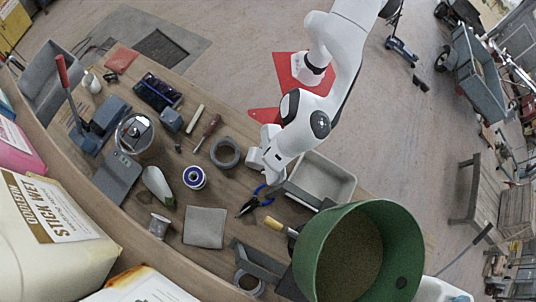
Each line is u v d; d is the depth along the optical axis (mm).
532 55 2591
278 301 690
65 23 1869
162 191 687
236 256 526
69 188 293
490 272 1681
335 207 352
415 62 2529
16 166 201
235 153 824
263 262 721
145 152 669
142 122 658
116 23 1953
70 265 158
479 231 1569
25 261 92
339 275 356
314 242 293
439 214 1906
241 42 2087
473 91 1919
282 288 445
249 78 1971
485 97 1825
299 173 838
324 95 1065
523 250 2051
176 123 763
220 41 2053
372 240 387
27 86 854
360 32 415
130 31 1943
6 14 1021
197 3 2187
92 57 1787
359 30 412
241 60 2019
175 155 785
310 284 259
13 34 1426
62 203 235
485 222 1500
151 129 659
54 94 807
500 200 1665
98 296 141
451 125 2324
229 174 798
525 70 3269
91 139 705
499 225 1494
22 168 218
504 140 2482
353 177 796
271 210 785
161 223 649
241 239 739
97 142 730
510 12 2444
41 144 299
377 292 336
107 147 746
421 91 2367
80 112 761
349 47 442
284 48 2148
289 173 835
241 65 2001
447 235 1852
